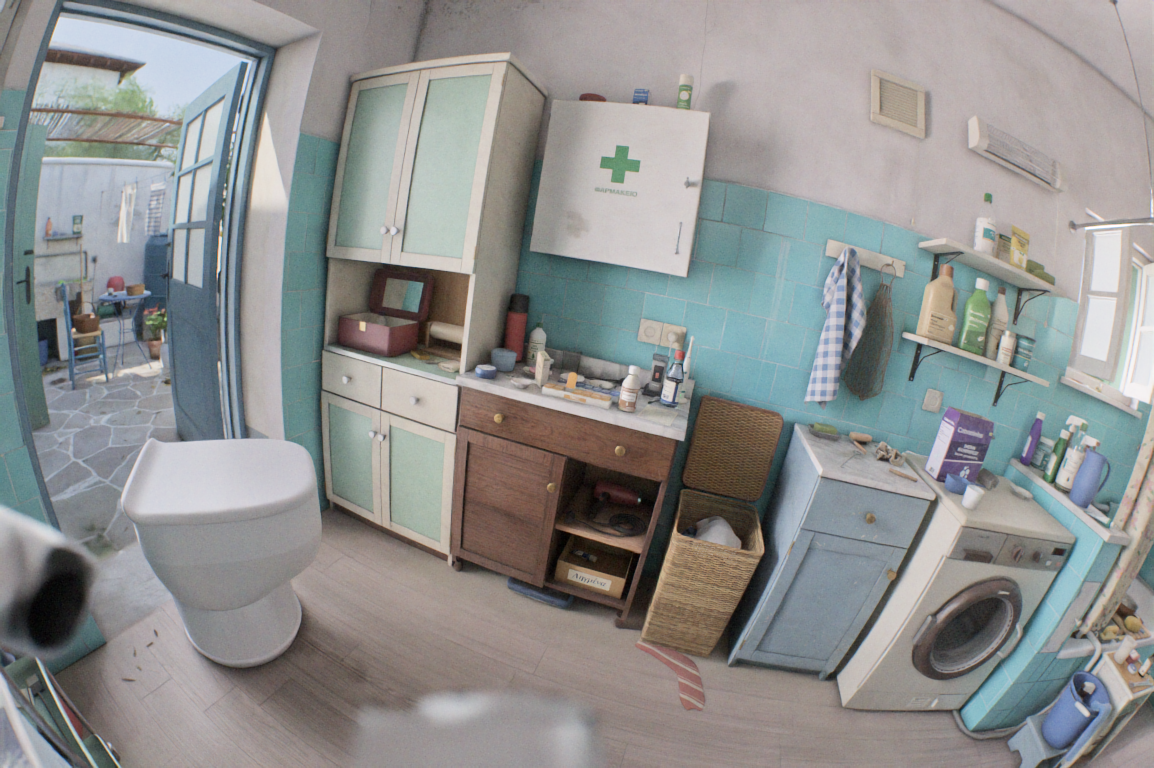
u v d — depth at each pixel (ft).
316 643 3.819
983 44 2.816
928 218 3.874
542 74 5.000
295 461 3.774
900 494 3.351
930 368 4.210
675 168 4.281
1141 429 2.655
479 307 4.889
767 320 4.823
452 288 5.964
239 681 2.974
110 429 6.304
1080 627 1.945
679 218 4.392
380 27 4.620
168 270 6.114
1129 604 1.905
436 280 6.020
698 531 4.806
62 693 1.163
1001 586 2.547
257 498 3.068
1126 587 1.578
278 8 3.099
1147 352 2.349
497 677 3.987
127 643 2.647
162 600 3.440
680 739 3.367
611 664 4.362
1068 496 2.645
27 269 4.354
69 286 8.269
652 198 4.433
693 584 4.327
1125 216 2.323
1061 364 3.374
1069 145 2.611
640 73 4.630
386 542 5.849
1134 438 2.754
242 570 2.938
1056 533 2.330
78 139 6.591
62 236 8.086
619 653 4.540
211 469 3.240
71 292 8.389
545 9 4.744
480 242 4.543
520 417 4.640
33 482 1.905
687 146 4.184
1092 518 2.088
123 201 8.565
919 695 3.115
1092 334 2.910
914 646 3.097
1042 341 3.473
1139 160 1.831
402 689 3.576
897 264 4.092
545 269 5.553
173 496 2.703
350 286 5.711
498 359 5.114
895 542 3.430
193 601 2.731
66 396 6.774
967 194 3.583
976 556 2.648
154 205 9.197
